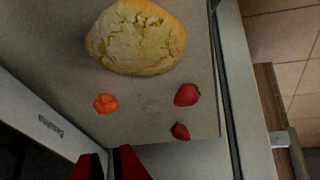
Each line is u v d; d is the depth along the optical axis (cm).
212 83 28.4
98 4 19.4
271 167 40.1
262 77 143.8
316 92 203.5
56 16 20.3
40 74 26.8
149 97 30.9
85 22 20.9
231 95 47.6
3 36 22.2
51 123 28.9
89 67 25.9
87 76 27.2
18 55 24.3
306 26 144.3
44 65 25.6
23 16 20.3
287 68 176.9
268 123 130.3
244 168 40.9
